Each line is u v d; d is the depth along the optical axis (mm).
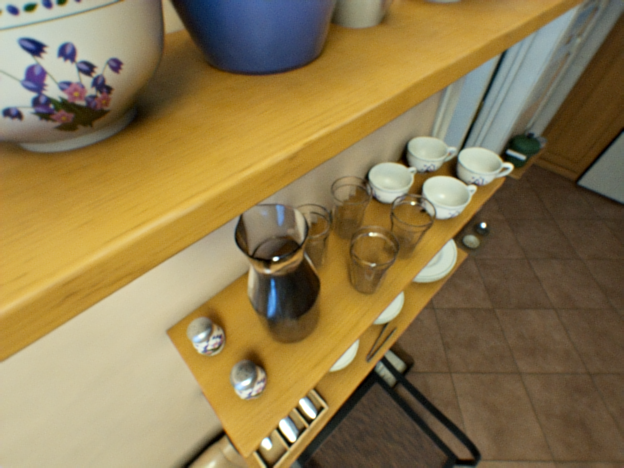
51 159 126
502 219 2500
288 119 145
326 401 641
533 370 1727
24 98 91
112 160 125
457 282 2111
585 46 2114
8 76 85
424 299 795
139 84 121
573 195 2678
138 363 441
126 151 129
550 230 2415
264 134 137
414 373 1724
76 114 107
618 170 2446
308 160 141
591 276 2132
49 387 349
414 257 524
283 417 371
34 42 83
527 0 283
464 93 1468
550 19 291
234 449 817
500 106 1419
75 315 99
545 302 2004
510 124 1437
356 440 1161
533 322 1915
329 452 1135
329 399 644
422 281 807
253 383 342
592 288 2069
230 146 131
